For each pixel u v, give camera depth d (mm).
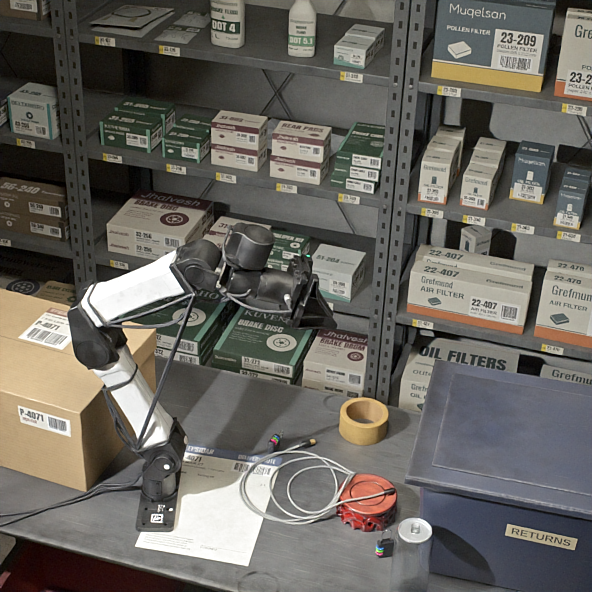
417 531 1847
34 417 2058
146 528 2028
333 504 2060
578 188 3041
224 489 2138
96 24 3261
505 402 1998
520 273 3319
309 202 3815
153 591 2686
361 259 3446
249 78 3642
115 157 3378
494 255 3706
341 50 3023
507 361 3613
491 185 3117
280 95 3640
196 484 2147
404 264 3664
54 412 2031
